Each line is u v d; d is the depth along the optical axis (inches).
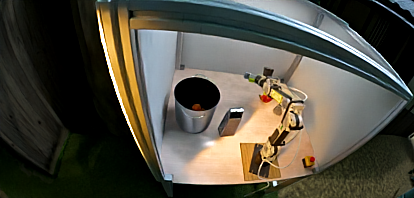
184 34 45.73
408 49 45.06
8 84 21.80
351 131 27.84
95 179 50.26
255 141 40.10
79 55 50.67
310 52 7.77
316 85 42.63
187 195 55.45
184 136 37.82
